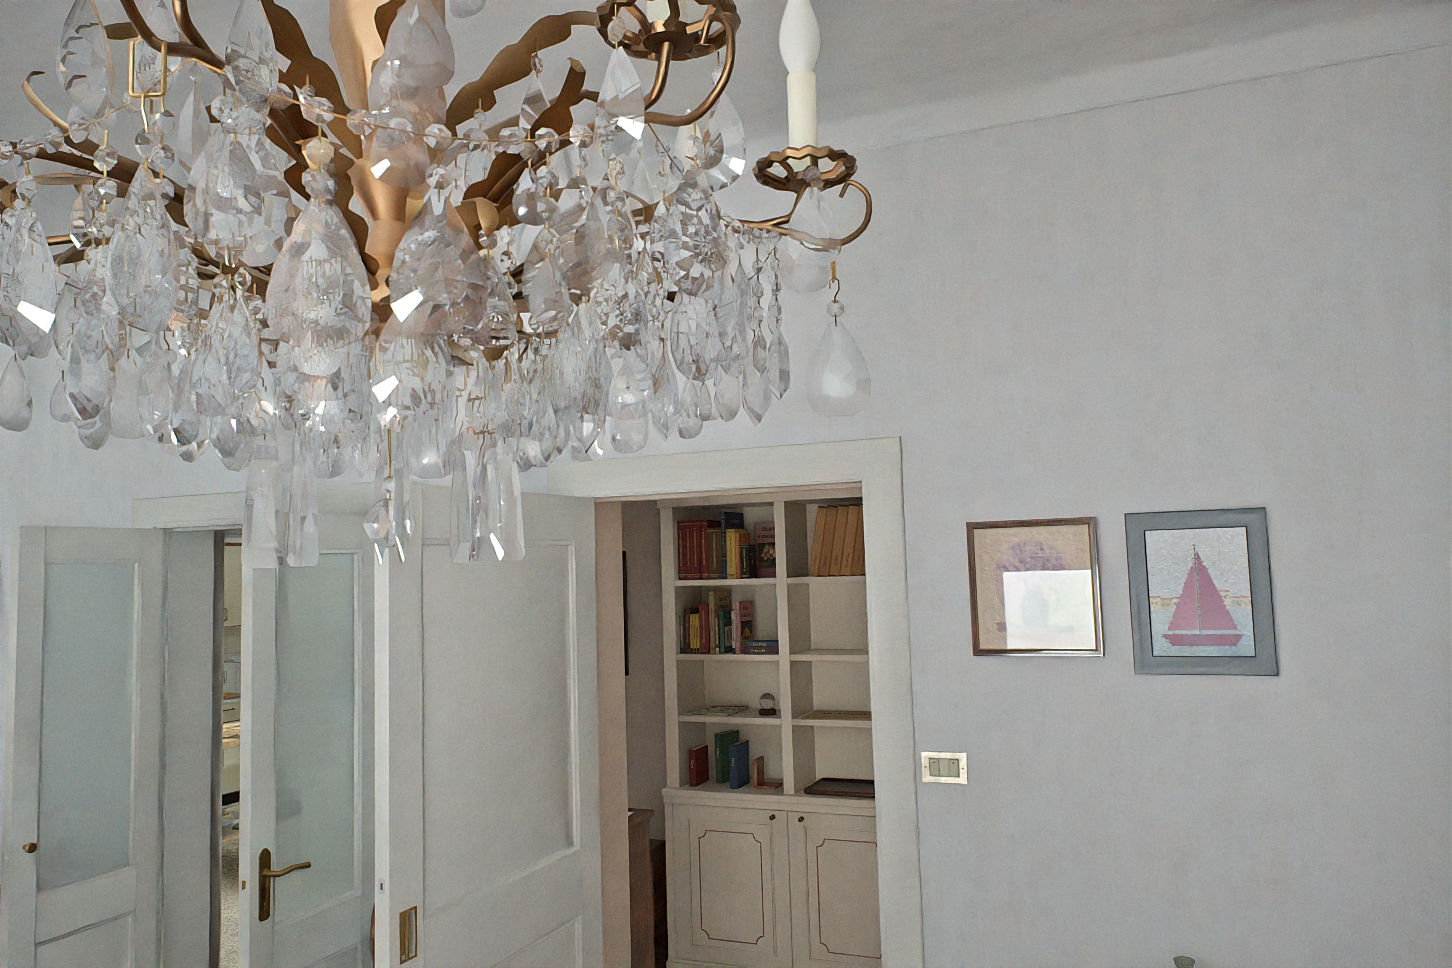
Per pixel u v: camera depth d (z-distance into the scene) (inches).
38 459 165.09
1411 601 93.78
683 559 199.69
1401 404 95.12
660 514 200.51
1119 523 103.57
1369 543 95.33
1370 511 95.47
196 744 158.04
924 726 109.48
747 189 121.49
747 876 187.62
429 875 96.62
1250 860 97.21
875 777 110.68
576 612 120.67
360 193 32.77
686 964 190.42
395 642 93.99
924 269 112.85
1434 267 94.88
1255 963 96.48
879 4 94.05
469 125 116.80
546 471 129.25
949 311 111.50
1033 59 105.29
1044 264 108.06
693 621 197.67
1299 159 99.69
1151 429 103.05
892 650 110.76
